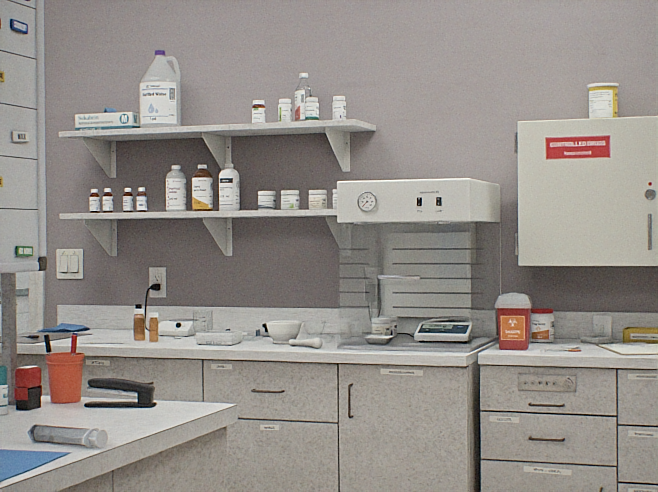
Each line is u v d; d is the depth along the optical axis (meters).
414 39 4.066
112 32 4.448
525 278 3.953
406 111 4.079
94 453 1.902
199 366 3.676
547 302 3.930
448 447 3.420
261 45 4.252
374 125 4.095
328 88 4.171
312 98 4.020
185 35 4.350
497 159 3.978
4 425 2.192
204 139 4.124
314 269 4.197
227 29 4.294
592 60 3.871
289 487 3.583
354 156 4.143
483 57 3.989
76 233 4.511
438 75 4.040
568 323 3.890
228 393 3.645
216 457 2.397
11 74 2.460
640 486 3.313
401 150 4.087
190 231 4.354
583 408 3.362
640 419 3.310
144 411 2.354
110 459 1.946
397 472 3.471
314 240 4.196
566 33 3.897
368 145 4.126
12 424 2.203
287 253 4.230
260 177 4.260
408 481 3.461
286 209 4.033
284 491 3.589
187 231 4.358
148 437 2.074
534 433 3.408
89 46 4.481
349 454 3.519
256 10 4.256
